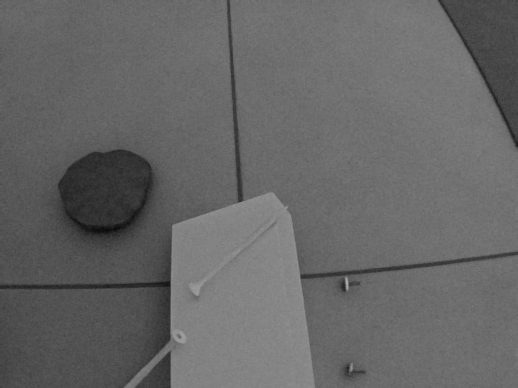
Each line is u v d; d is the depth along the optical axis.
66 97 0.466
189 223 0.339
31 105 0.462
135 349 0.330
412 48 0.518
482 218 0.394
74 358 0.324
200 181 0.410
